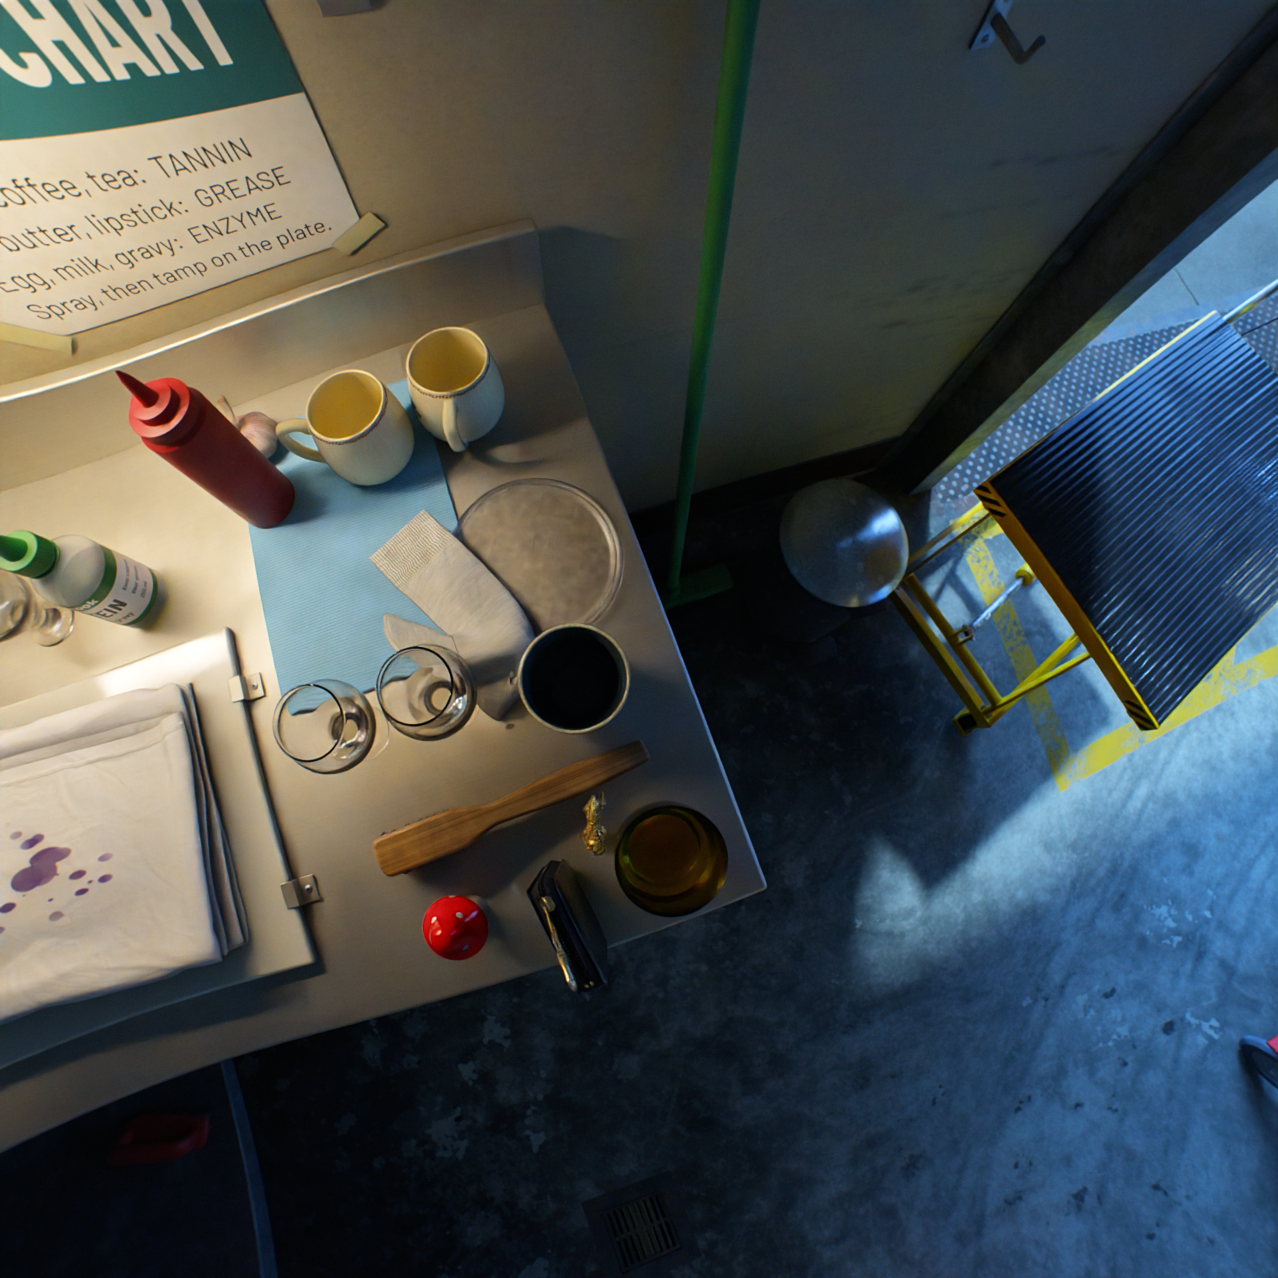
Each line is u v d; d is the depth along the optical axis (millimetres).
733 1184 1173
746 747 1392
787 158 539
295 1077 1171
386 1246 1108
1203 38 555
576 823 497
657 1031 1246
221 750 478
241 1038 439
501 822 464
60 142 334
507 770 503
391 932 468
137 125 337
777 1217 1161
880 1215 1170
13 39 298
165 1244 931
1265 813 1420
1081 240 802
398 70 359
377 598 523
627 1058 1229
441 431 523
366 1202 1124
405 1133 1161
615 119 448
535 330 593
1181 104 623
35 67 307
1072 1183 1204
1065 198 710
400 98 376
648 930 481
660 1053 1235
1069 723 1444
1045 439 885
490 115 411
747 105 469
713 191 488
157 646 505
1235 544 871
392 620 502
